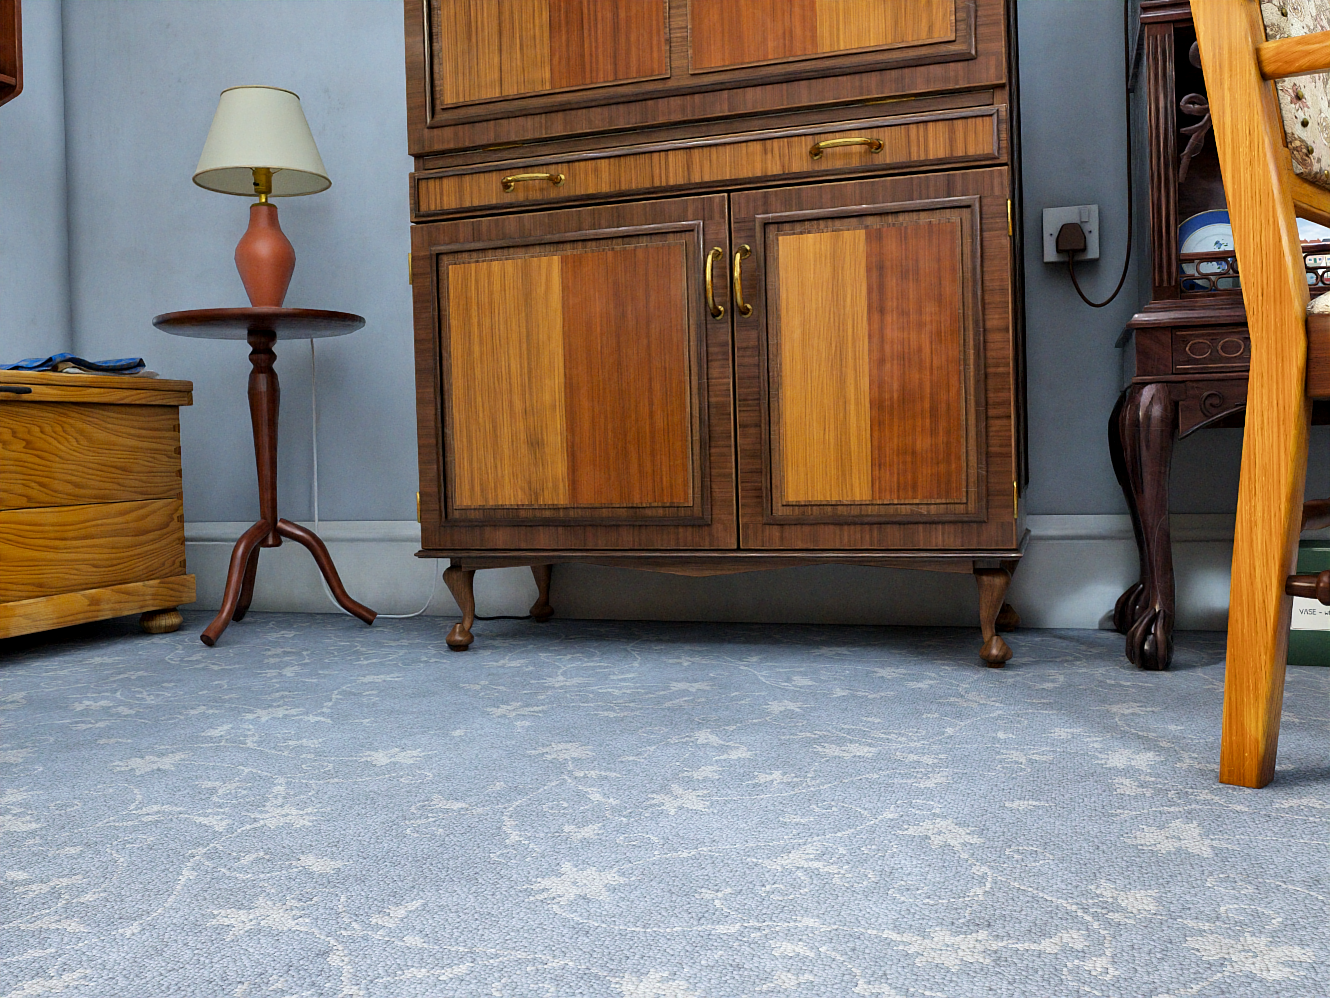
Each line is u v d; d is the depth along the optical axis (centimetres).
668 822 102.2
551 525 181.8
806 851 93.8
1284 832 93.7
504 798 110.6
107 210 263.0
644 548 177.5
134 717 149.4
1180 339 157.1
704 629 209.9
